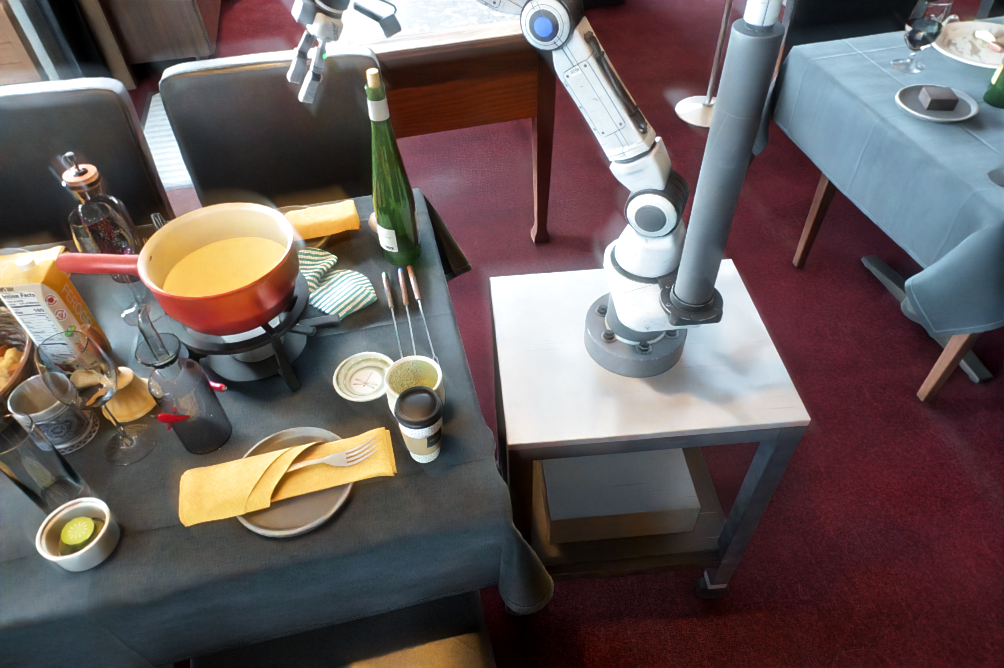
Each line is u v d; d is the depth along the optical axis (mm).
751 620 1529
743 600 1560
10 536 894
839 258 2361
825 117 1727
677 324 965
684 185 965
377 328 1136
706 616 1538
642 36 3628
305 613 966
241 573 854
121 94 1394
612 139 911
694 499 1381
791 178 2697
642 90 3224
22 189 1435
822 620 1526
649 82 3276
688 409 1083
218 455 971
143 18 3202
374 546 878
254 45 3680
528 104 2060
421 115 1998
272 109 1462
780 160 2786
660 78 3300
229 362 1067
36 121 1369
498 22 1905
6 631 820
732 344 1176
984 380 1951
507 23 1899
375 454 922
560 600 1571
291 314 1002
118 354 1112
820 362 2041
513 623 1538
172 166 2867
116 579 849
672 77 3304
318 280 1202
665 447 1090
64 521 879
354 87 1470
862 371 2013
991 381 1975
